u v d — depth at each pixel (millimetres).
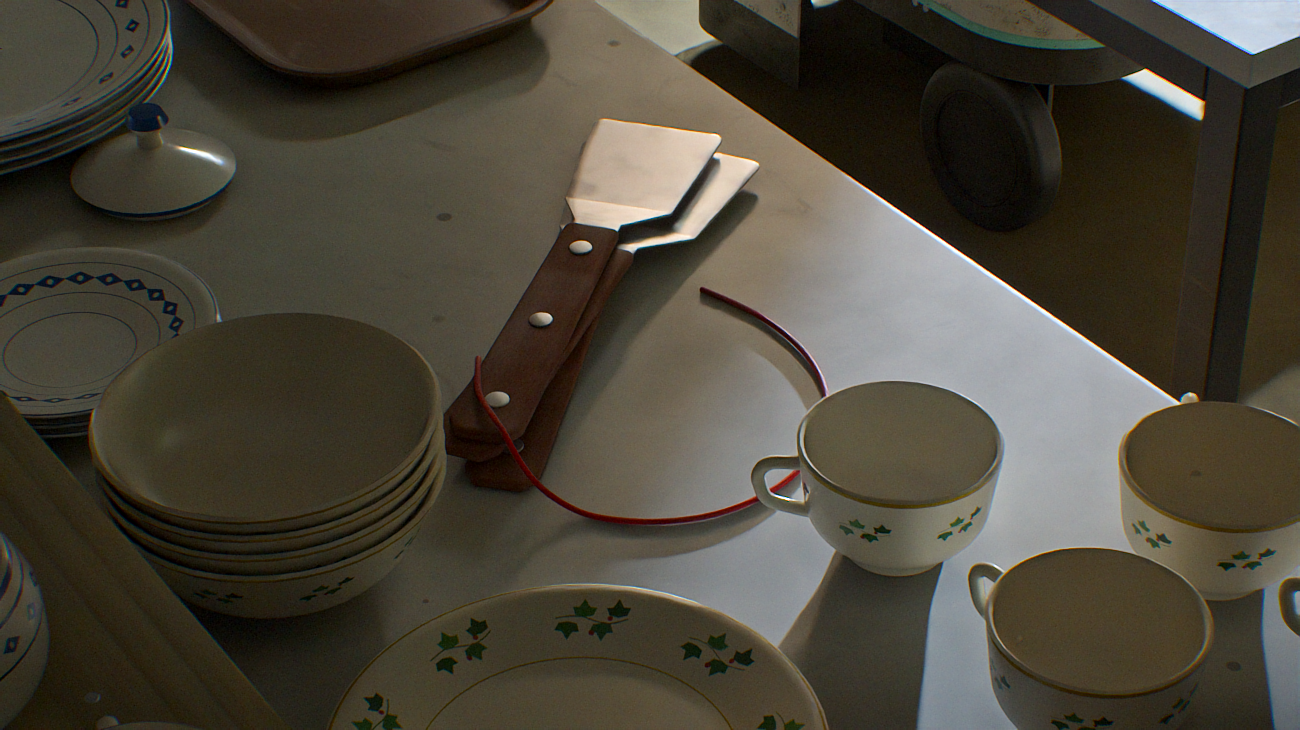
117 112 1500
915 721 1135
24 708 942
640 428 1304
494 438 1258
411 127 1540
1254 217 1625
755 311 1379
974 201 2801
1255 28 1555
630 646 1126
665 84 1577
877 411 1239
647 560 1223
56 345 1335
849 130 2985
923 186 2887
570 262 1371
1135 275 2744
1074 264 2761
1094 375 1336
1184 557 1165
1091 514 1247
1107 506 1252
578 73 1589
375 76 1573
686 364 1347
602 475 1275
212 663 960
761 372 1341
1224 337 1668
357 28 1629
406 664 1110
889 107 3025
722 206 1453
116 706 942
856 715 1139
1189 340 1680
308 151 1519
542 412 1301
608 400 1323
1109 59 2670
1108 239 2799
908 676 1158
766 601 1199
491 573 1217
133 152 1472
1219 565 1161
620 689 1109
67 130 1475
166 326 1337
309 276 1415
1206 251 1637
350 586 1156
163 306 1349
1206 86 1588
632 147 1489
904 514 1165
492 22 1595
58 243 1444
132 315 1351
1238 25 1558
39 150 1468
